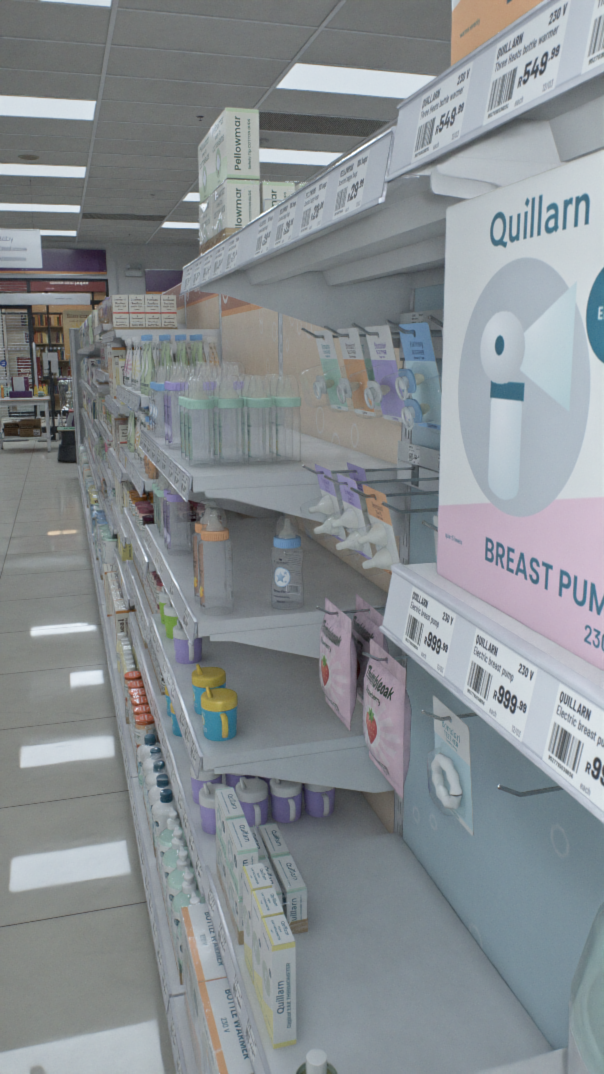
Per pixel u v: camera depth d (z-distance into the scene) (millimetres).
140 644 2905
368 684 1179
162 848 1836
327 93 6155
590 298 354
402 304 1447
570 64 316
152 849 2095
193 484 1418
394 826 1701
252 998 1238
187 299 3881
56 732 3171
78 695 3514
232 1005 1302
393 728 1113
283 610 1538
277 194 1082
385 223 788
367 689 1179
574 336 367
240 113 1049
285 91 6102
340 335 1216
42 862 2355
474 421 463
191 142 7587
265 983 1163
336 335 1340
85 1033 1752
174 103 6376
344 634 1315
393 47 5212
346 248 908
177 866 1810
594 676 359
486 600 464
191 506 2792
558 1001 1123
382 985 1263
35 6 4518
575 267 363
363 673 1360
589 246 352
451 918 1413
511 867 1230
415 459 1417
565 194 366
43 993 1864
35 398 11913
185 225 12592
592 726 339
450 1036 1164
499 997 1235
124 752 2653
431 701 1475
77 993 1865
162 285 14965
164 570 1881
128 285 14820
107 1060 1683
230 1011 1290
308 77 5767
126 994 1863
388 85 5951
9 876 2291
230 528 2251
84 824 2548
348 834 1719
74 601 4843
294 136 7407
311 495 1480
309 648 1540
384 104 6442
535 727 376
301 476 1469
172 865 1870
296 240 679
